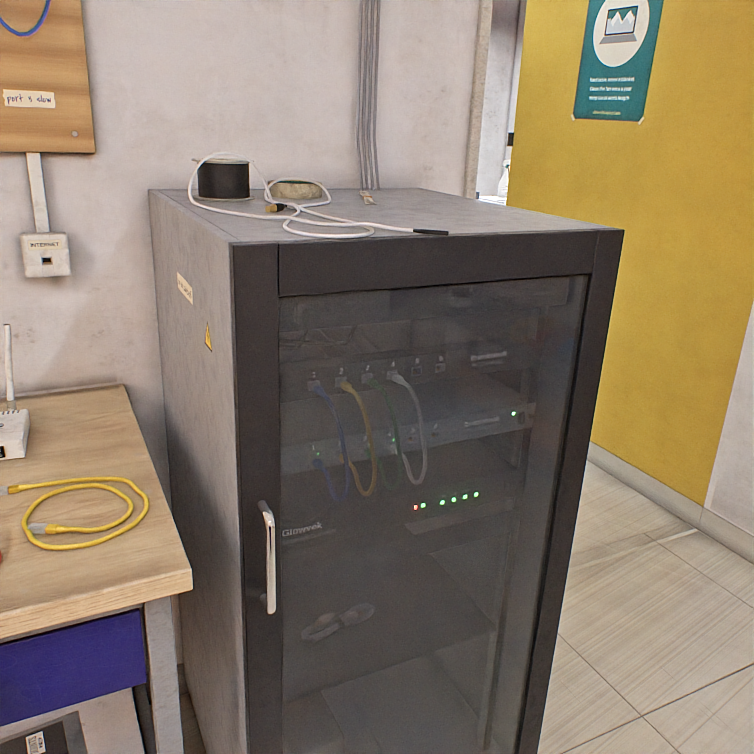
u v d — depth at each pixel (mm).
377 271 792
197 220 860
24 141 1070
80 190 1144
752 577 2101
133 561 776
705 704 1624
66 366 1229
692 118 2172
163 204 1058
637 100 2356
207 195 1070
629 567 2123
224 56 1175
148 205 1200
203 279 857
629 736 1528
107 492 914
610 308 983
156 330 1280
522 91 2892
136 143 1158
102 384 1268
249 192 1105
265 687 929
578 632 1839
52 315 1190
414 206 1103
